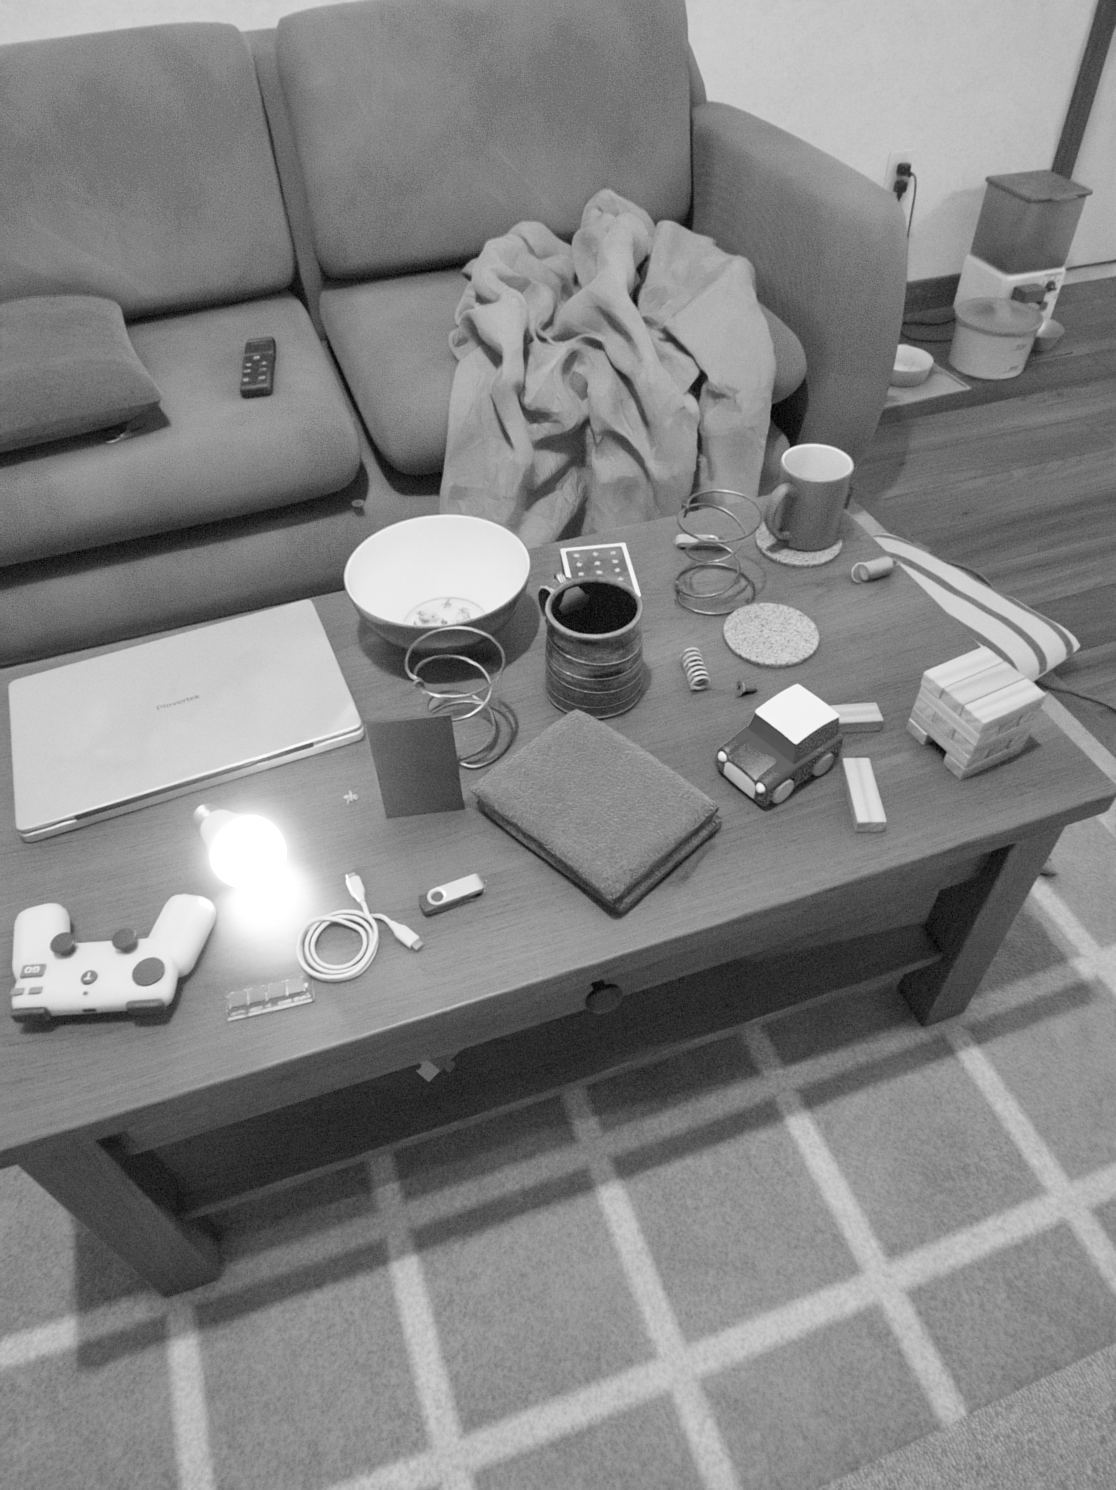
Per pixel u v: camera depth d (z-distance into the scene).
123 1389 0.953
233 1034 0.751
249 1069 0.731
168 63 1.477
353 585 1.023
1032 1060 1.166
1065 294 2.691
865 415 1.694
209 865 0.863
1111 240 2.776
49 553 1.425
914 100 2.238
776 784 0.870
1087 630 1.710
